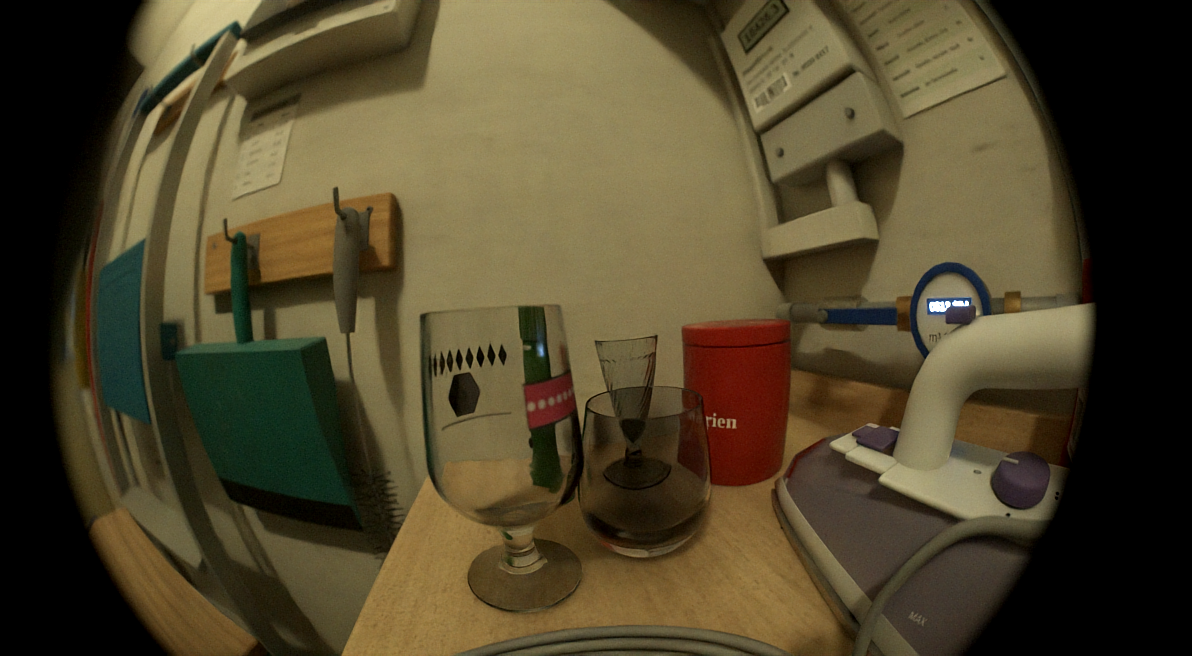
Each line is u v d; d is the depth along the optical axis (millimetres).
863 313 192
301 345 234
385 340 309
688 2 368
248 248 258
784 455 253
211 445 213
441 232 317
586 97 340
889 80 145
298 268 273
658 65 355
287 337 289
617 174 344
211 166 256
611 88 344
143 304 151
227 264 254
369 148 303
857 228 219
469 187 321
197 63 165
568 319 336
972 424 100
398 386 310
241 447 223
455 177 319
